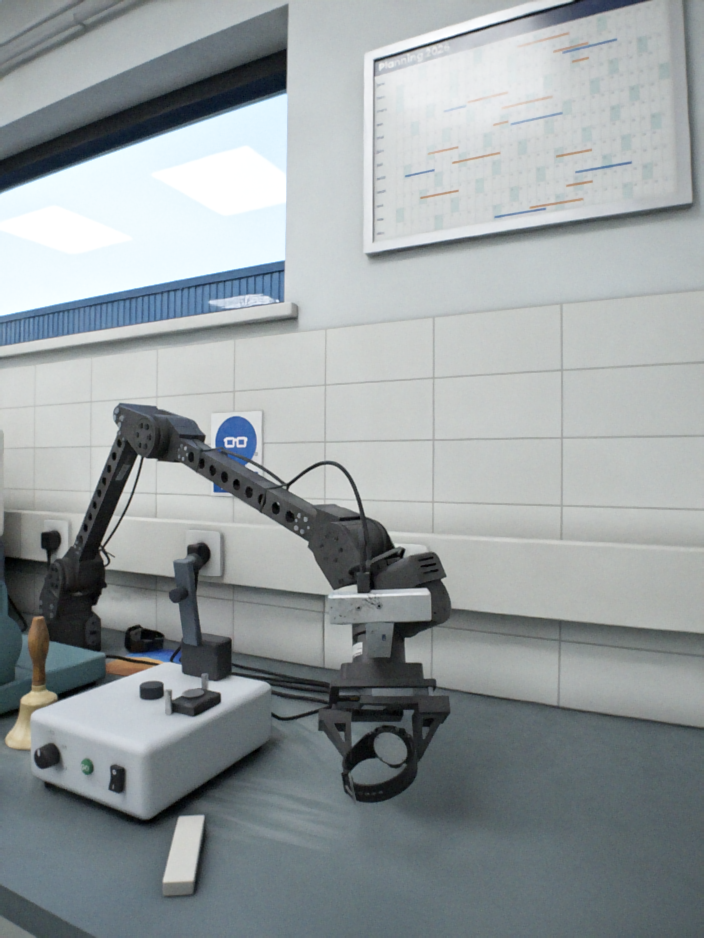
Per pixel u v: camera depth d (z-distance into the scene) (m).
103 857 0.533
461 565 0.926
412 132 1.005
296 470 1.109
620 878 0.505
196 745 0.638
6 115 1.532
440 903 0.480
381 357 1.033
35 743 0.648
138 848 0.549
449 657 0.977
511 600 0.891
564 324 0.898
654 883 0.497
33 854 0.532
